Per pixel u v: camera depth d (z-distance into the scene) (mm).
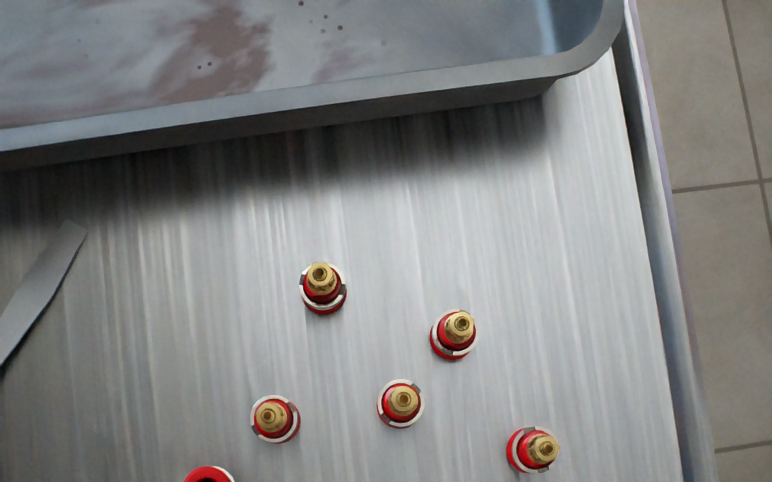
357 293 376
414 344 374
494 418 370
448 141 387
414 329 375
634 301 379
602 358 375
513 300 377
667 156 1326
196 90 386
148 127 328
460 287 378
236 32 390
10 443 363
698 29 1358
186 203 380
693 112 1338
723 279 1300
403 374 372
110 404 367
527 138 388
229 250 378
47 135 327
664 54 1351
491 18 394
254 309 374
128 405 367
